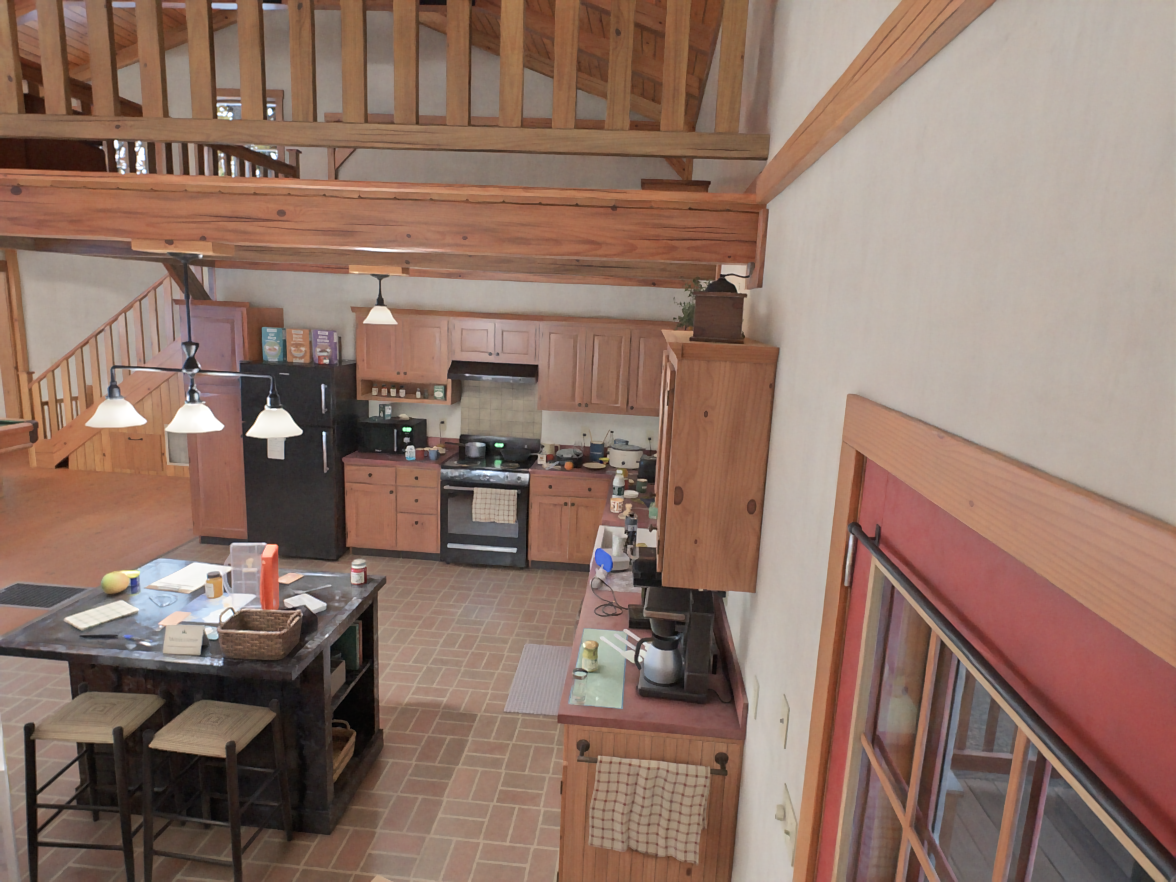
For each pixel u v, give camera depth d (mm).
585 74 8079
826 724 1349
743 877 2202
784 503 1917
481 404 6340
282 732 2894
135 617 2853
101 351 9253
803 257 1860
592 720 2337
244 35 2635
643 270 4174
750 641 2329
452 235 2667
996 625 767
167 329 8083
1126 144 599
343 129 2664
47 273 9121
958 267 914
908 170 1118
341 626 2903
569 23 2534
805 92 1961
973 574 825
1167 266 543
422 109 8363
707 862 2419
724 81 2526
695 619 2384
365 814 3077
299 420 5706
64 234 2789
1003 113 818
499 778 3349
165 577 3248
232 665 2523
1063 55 702
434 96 8325
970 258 881
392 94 8360
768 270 2408
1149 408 554
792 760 1654
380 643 4597
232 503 6055
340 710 3490
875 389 1215
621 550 3606
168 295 8009
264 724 2689
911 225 1091
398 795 3204
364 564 3275
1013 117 794
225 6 6979
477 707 3925
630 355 5838
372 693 3410
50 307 9201
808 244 1809
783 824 1683
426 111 8363
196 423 2897
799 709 1616
